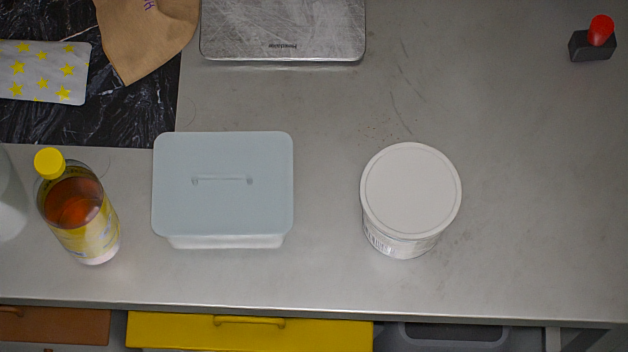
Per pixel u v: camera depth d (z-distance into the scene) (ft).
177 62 5.258
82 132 5.137
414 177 4.613
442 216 4.555
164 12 5.271
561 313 4.850
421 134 5.138
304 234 4.975
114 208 5.017
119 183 5.058
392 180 4.609
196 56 5.275
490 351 6.995
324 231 4.979
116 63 5.230
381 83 5.226
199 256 4.940
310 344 5.628
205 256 4.940
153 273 4.914
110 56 5.248
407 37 5.309
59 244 4.959
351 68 5.253
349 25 5.264
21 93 5.145
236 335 5.644
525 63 5.262
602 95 5.206
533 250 4.948
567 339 7.730
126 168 5.082
